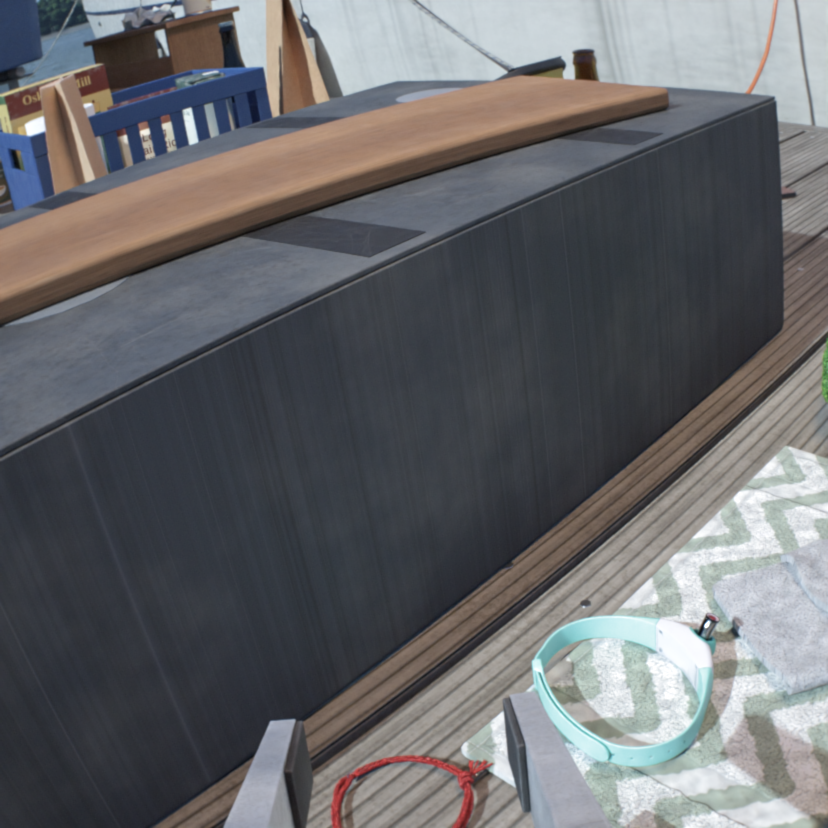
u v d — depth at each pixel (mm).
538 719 222
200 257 510
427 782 439
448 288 487
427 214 512
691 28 1952
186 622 418
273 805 189
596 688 471
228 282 462
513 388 545
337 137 665
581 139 627
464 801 415
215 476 412
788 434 660
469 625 540
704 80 2014
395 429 484
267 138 816
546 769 192
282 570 453
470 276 497
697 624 499
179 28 2064
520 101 695
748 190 706
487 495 552
